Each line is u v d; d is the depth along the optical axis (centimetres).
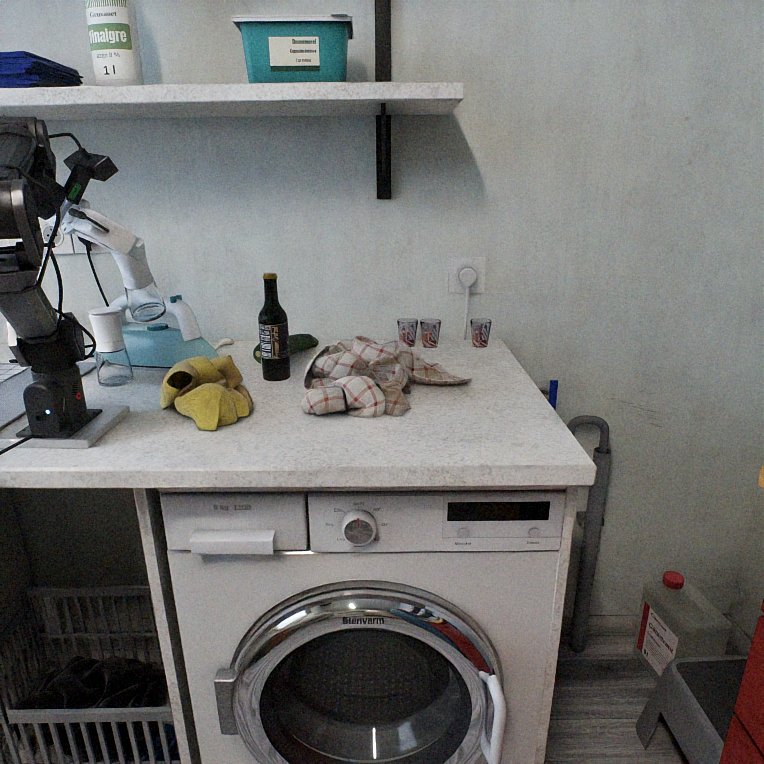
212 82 120.5
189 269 133.1
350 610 85.6
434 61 119.3
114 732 111.0
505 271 133.3
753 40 117.8
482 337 128.4
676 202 128.3
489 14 116.5
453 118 122.8
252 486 76.7
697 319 137.0
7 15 116.2
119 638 148.7
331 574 88.6
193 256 132.2
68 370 83.8
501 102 121.8
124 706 129.5
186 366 92.2
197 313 136.5
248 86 98.3
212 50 118.5
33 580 161.1
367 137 124.0
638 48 118.4
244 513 84.7
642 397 143.4
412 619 85.9
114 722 110.1
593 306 136.0
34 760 113.2
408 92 98.6
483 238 130.9
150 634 148.5
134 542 156.9
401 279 133.9
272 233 130.5
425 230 130.4
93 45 106.0
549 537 85.9
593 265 132.9
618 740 135.2
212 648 93.3
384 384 93.2
